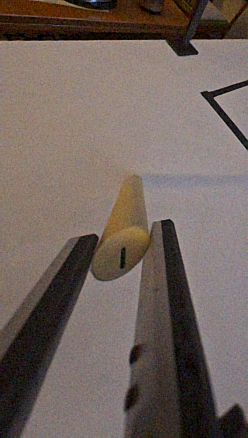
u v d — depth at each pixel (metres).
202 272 0.196
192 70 0.361
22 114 0.185
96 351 0.136
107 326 0.144
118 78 0.264
